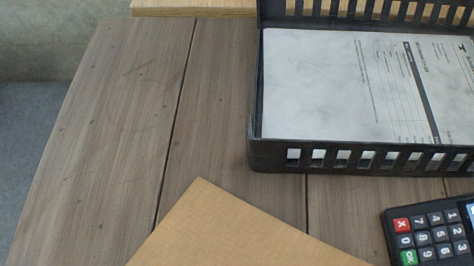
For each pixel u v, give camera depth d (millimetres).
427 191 425
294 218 411
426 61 534
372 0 548
